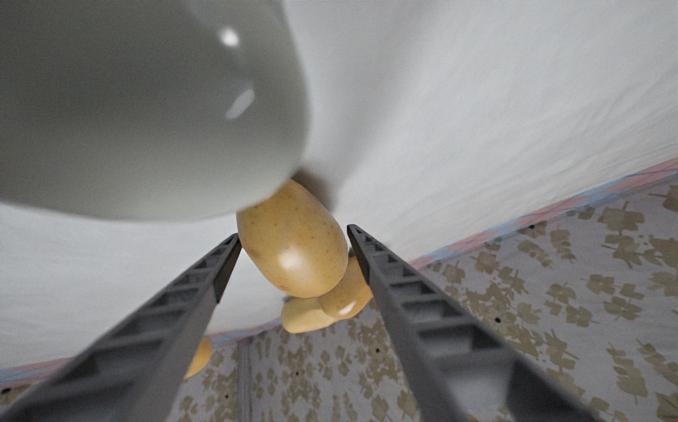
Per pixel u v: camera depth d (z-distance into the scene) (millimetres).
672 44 136
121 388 60
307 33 85
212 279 98
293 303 384
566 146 199
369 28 88
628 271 324
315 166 143
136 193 50
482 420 361
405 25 91
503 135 165
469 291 409
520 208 304
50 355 323
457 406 52
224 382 605
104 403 60
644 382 298
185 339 75
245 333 606
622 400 303
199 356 400
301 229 122
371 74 103
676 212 319
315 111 111
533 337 353
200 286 93
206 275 104
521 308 368
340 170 152
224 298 318
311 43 88
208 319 92
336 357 513
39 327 242
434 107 128
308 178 151
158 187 50
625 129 199
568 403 55
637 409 297
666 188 328
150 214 57
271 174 55
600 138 201
